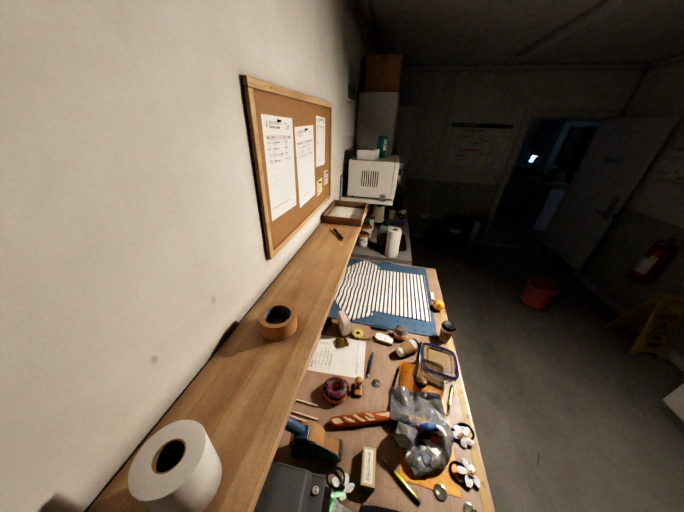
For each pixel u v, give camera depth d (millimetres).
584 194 3297
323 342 1183
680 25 1827
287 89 725
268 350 590
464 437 826
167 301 431
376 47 2402
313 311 716
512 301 2925
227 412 462
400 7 1693
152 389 426
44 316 272
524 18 1797
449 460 767
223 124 506
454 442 824
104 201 314
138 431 410
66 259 284
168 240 416
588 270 3241
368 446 807
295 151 860
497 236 4682
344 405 922
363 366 1072
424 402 930
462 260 3793
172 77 381
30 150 244
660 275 2404
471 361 2156
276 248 807
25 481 276
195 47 415
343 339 1185
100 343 333
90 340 321
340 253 1042
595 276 3123
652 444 1621
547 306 2862
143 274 380
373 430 849
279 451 787
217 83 474
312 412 896
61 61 257
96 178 302
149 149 362
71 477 321
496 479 1435
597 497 1378
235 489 366
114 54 302
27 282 255
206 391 496
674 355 2194
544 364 2151
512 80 3144
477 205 3991
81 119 280
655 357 2254
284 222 853
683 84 2441
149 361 412
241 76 540
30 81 238
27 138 241
